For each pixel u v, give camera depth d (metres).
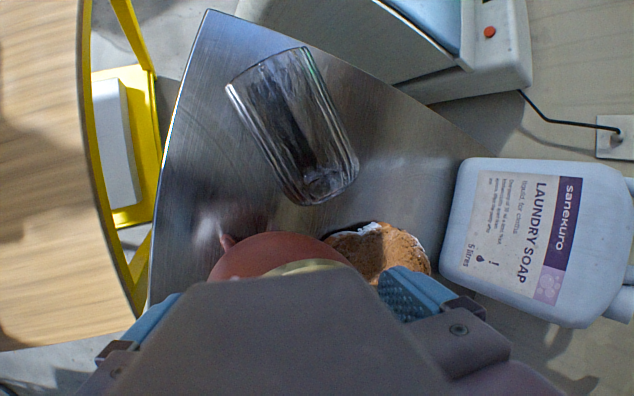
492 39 0.334
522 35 0.309
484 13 0.344
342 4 0.299
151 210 0.741
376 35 0.357
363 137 0.245
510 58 0.307
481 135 0.482
